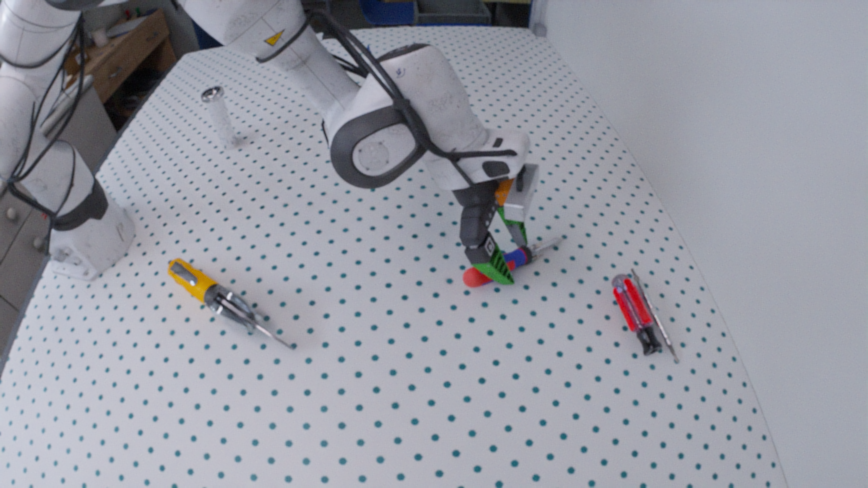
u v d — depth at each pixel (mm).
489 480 425
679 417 468
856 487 267
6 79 334
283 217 685
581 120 920
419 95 415
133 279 580
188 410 452
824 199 362
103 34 1482
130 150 817
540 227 690
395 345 540
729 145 535
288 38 409
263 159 788
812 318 383
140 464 390
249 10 322
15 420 379
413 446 451
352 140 410
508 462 440
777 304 450
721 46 510
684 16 582
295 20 390
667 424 463
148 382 468
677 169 683
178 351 506
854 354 310
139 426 424
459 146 453
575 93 1007
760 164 473
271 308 567
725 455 424
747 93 476
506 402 491
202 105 939
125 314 535
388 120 408
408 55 397
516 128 880
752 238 502
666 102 689
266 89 981
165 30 1947
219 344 521
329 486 411
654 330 560
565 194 746
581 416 477
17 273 850
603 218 710
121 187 730
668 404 482
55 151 432
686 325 565
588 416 477
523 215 475
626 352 537
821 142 357
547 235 678
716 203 582
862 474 264
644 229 696
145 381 468
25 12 263
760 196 479
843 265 335
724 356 526
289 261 624
